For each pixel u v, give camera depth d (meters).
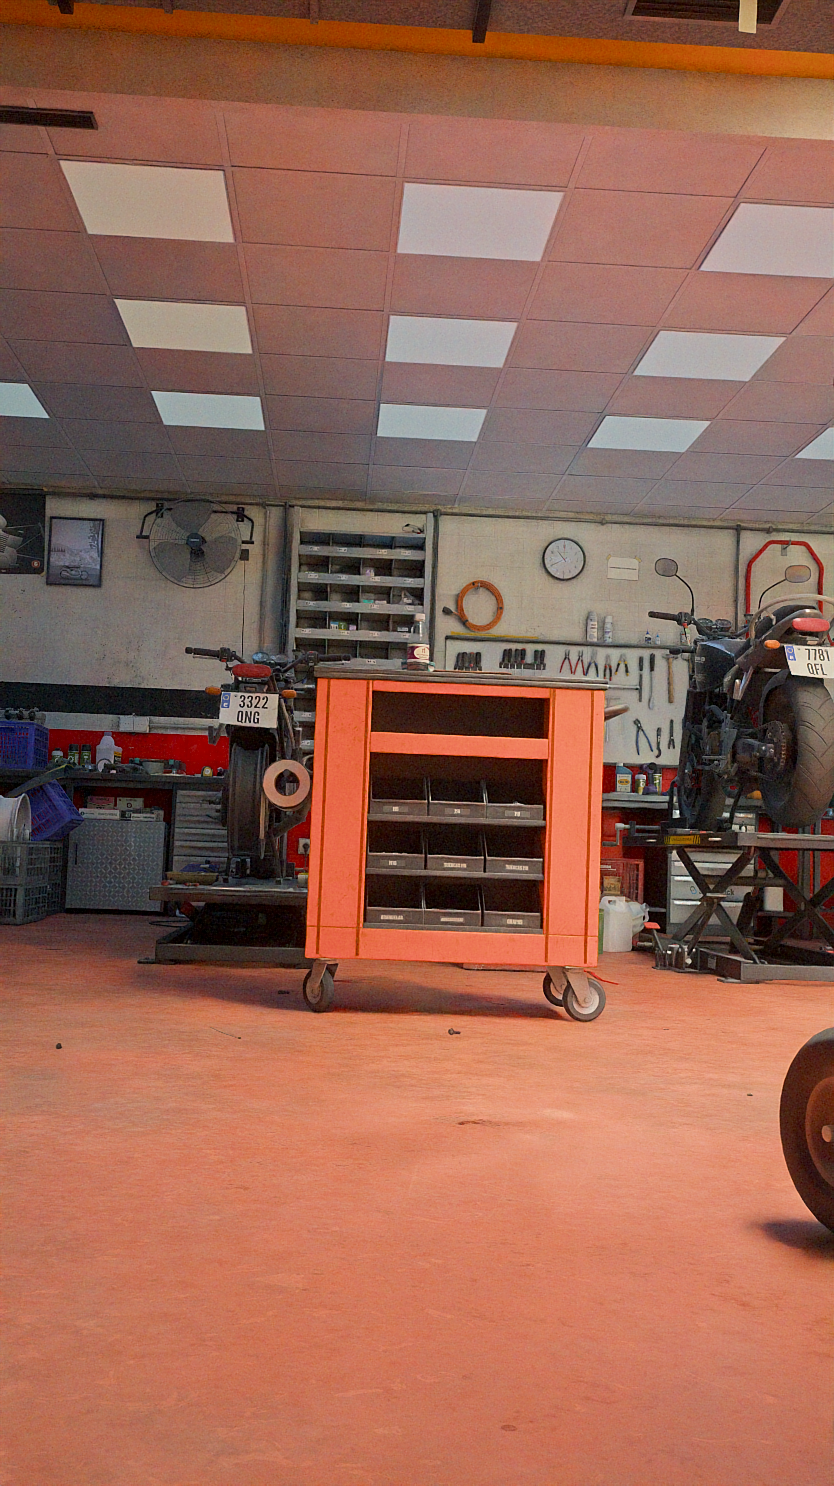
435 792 3.978
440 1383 1.191
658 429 7.473
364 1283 1.455
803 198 4.849
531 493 8.915
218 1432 1.076
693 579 9.369
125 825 8.362
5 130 4.598
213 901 5.109
